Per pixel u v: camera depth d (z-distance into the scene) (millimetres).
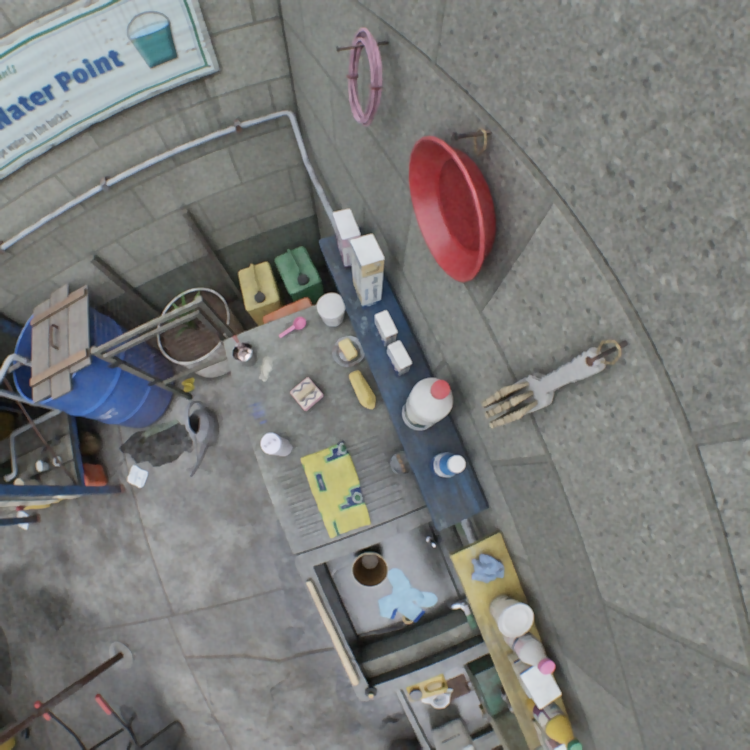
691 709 206
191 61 787
